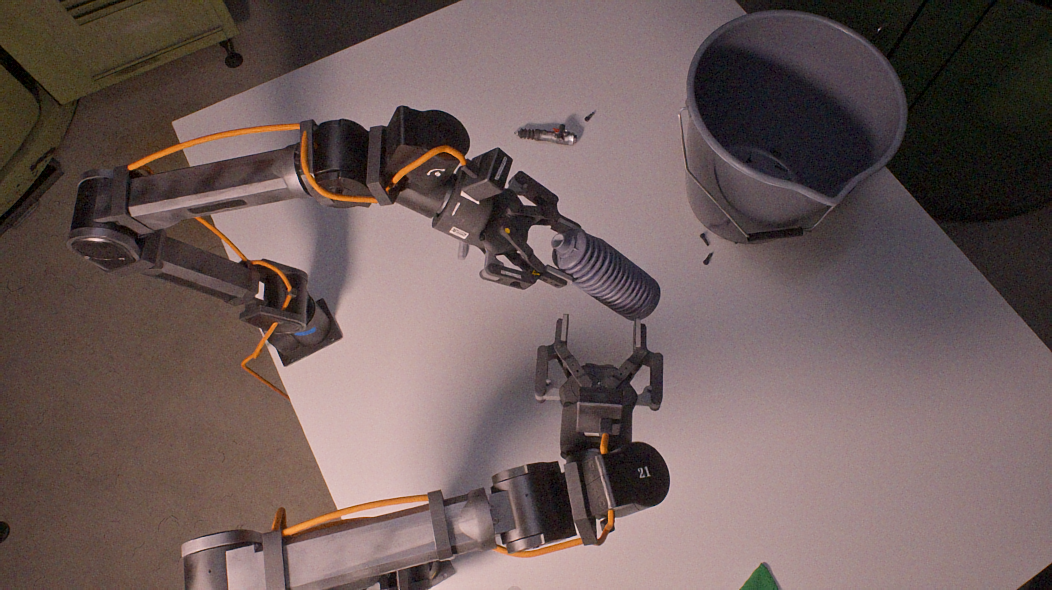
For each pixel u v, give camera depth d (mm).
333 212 1168
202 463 1722
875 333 1083
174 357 1832
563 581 939
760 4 2336
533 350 1071
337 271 1124
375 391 1044
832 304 1102
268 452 1733
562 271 763
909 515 973
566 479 602
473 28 1331
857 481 992
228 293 873
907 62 1573
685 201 1177
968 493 985
